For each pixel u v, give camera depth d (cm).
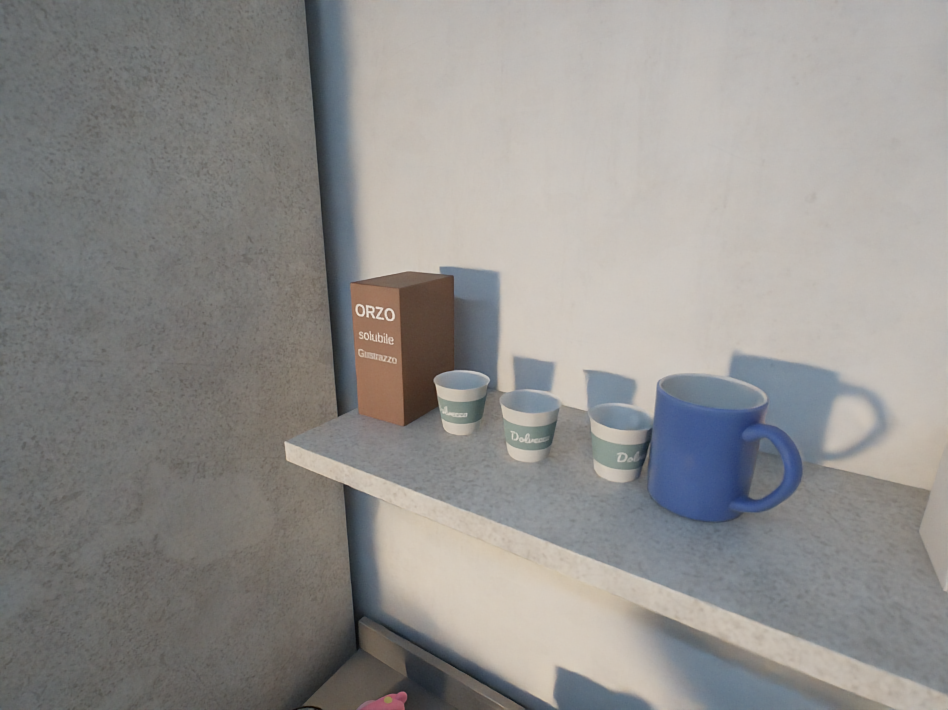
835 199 42.4
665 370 53.4
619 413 47.5
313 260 70.2
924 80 37.8
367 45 62.9
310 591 80.5
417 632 87.1
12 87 41.8
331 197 72.5
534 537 37.5
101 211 48.5
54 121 44.4
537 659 73.6
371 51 62.8
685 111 46.5
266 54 59.6
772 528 38.7
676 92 46.5
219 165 57.2
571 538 37.4
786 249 45.1
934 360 41.6
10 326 44.2
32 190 44.0
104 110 47.3
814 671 29.1
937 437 42.7
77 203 46.8
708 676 59.7
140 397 54.2
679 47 45.5
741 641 30.9
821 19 40.0
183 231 55.1
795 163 43.2
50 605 50.4
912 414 43.2
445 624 82.6
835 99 40.8
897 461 44.6
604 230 53.1
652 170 49.2
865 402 44.8
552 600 69.4
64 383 48.3
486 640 78.4
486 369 65.6
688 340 51.4
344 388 81.3
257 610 72.3
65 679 52.7
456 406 51.7
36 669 50.3
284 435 71.1
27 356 45.6
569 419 57.1
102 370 50.8
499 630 76.3
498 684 79.4
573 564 36.2
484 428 54.7
